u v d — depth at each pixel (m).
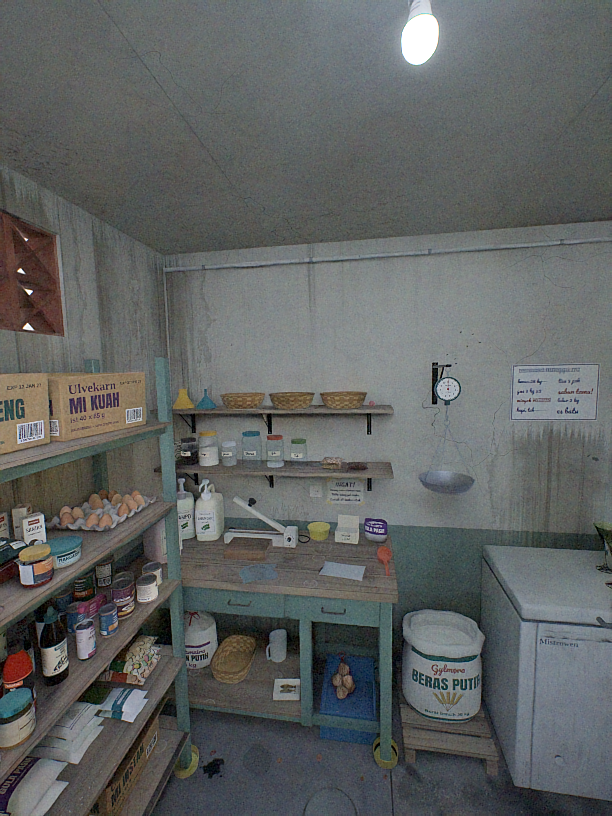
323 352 2.073
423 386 2.005
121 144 1.125
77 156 1.182
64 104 0.956
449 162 1.257
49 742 1.161
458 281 1.921
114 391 1.228
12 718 0.870
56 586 0.935
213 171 1.284
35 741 0.875
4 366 1.223
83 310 1.562
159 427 1.396
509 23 0.756
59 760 1.171
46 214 1.384
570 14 0.740
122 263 1.810
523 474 1.968
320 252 2.019
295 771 1.639
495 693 1.763
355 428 2.089
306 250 2.030
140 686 1.444
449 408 1.995
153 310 2.069
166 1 0.698
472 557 2.058
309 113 1.007
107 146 1.134
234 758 1.700
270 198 1.490
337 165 1.262
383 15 0.734
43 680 1.046
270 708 1.754
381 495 2.104
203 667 2.008
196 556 1.888
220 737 1.800
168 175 1.304
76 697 0.997
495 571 1.758
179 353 2.213
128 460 1.851
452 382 1.655
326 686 2.030
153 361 2.068
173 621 1.579
